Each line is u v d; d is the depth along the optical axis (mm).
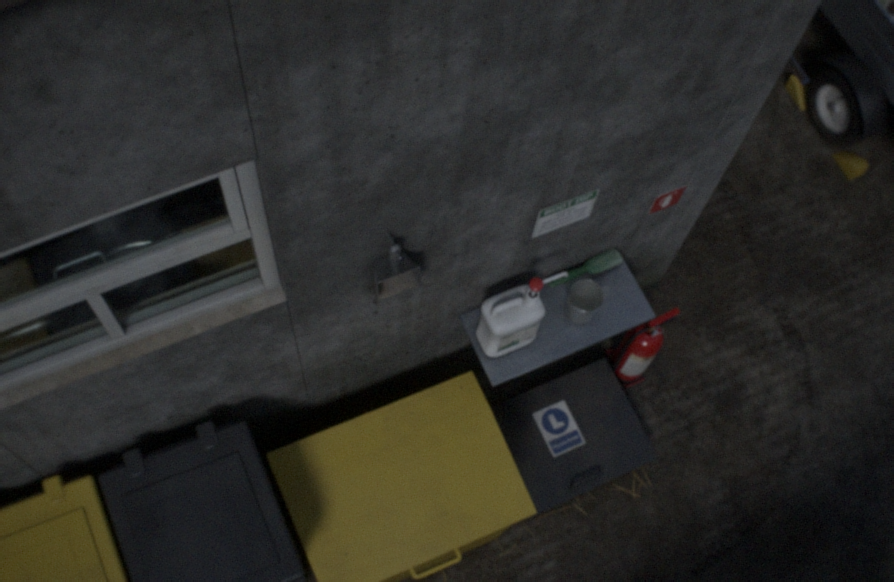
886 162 4564
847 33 4303
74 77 1506
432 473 3190
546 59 2089
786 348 4100
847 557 3718
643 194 3019
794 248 4316
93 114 1606
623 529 3725
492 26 1896
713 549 3709
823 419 3969
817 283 4247
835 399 4012
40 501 2770
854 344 4129
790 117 4635
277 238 2270
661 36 2207
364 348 3141
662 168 2902
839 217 4406
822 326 4156
